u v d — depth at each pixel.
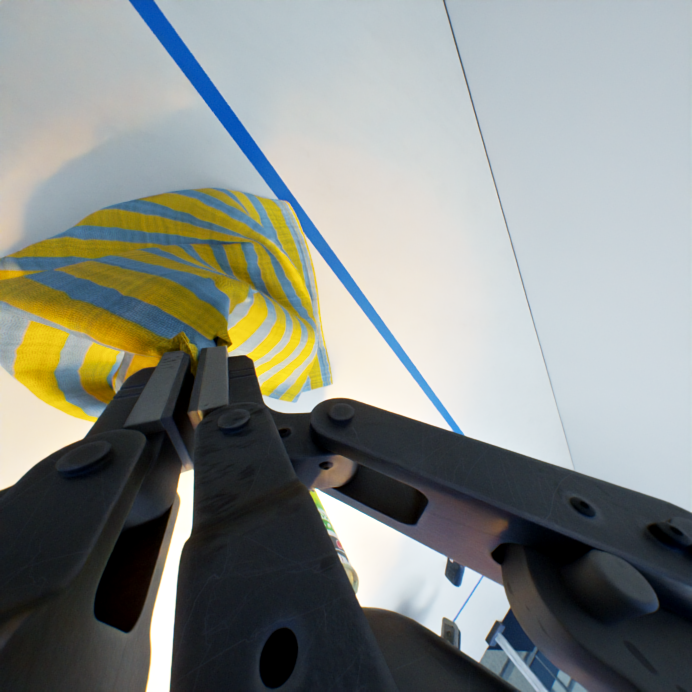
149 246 0.138
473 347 0.344
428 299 0.279
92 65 0.122
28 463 0.134
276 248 0.151
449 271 0.290
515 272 0.369
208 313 0.078
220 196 0.137
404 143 0.227
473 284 0.319
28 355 0.104
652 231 0.244
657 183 0.218
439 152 0.250
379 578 0.320
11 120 0.113
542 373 0.488
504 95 0.242
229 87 0.152
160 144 0.140
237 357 0.072
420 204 0.249
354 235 0.216
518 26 0.206
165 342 0.069
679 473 0.464
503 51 0.221
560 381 0.496
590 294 0.329
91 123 0.125
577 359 0.425
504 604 0.610
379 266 0.235
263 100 0.163
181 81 0.140
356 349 0.238
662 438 0.429
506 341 0.390
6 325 0.099
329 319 0.217
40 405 0.133
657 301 0.284
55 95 0.118
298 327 0.152
